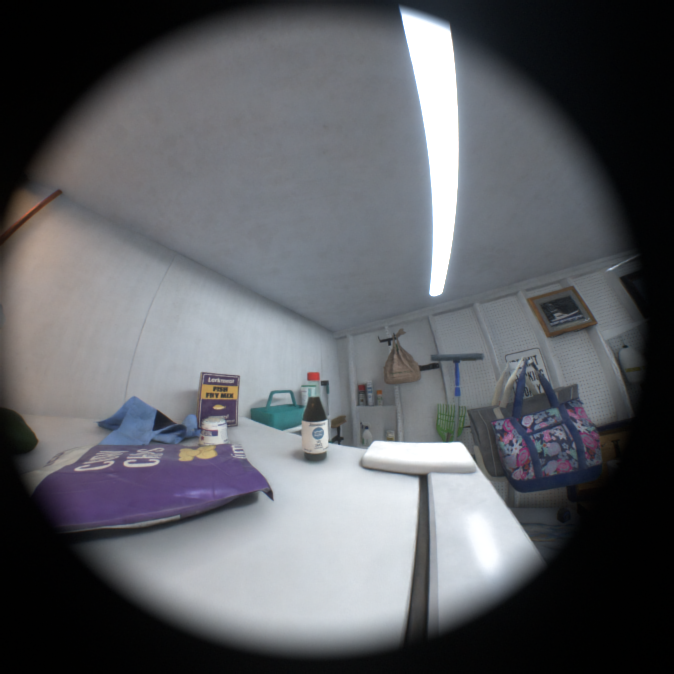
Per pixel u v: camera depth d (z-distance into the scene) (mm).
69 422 127
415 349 1164
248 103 156
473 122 139
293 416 664
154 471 84
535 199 226
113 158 147
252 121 191
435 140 193
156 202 306
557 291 464
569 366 388
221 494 98
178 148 199
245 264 664
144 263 404
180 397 442
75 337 203
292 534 84
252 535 78
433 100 122
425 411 968
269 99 155
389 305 1099
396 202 395
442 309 1030
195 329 557
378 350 1369
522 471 266
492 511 54
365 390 1328
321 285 861
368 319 1351
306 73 117
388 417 1127
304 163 299
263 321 896
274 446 307
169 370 435
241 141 228
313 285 859
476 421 558
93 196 194
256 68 100
